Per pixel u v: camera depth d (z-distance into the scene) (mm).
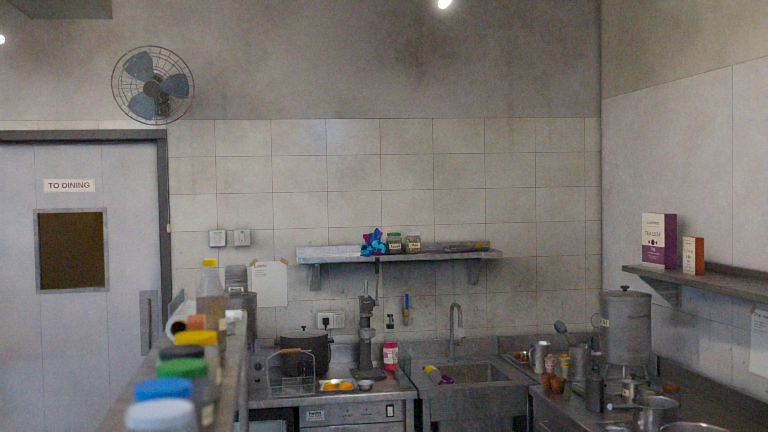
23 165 4060
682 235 3615
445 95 4309
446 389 3658
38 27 3968
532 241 4423
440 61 4297
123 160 4137
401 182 4292
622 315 3438
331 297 4259
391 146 4275
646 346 3456
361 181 4257
